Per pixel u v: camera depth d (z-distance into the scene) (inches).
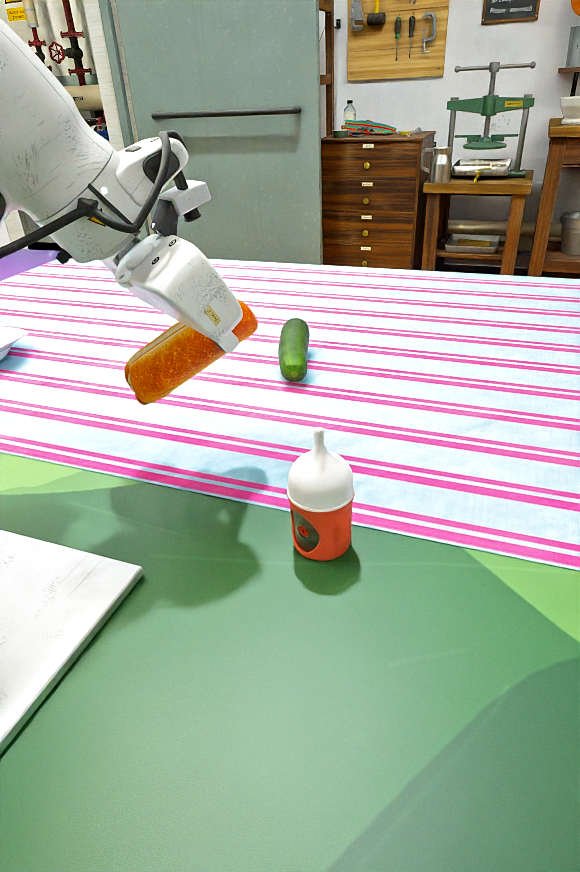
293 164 107.30
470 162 133.65
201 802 13.69
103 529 22.41
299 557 20.60
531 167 138.59
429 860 12.46
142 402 22.48
